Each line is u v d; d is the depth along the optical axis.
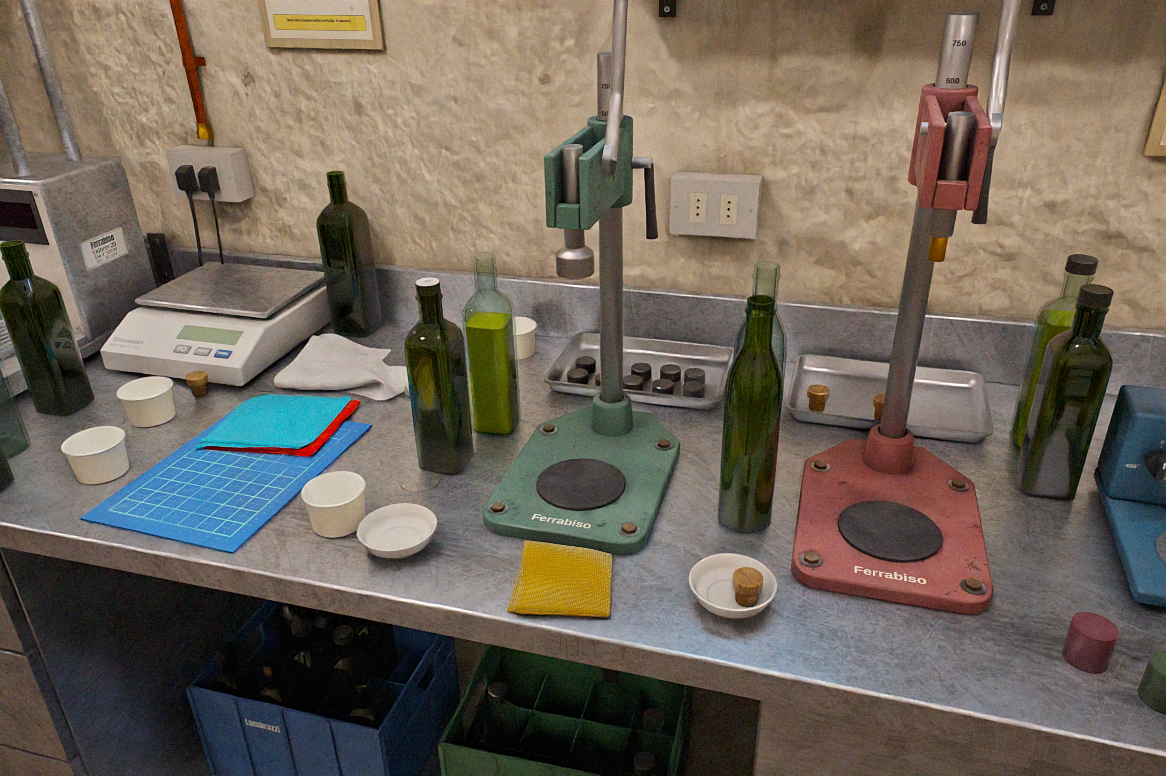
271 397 1.322
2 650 1.247
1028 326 1.283
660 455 1.139
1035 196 1.225
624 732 1.497
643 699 1.573
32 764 1.364
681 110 1.310
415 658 1.681
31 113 1.655
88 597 1.324
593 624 0.891
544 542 1.011
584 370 1.358
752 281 1.397
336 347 1.461
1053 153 1.196
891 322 1.337
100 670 1.365
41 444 1.234
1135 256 1.224
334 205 1.556
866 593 0.914
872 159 1.264
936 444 1.183
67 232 1.388
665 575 0.956
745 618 0.894
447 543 1.014
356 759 1.430
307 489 1.041
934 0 1.155
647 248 1.423
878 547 0.956
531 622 0.895
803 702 0.833
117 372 1.432
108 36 1.534
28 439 1.247
